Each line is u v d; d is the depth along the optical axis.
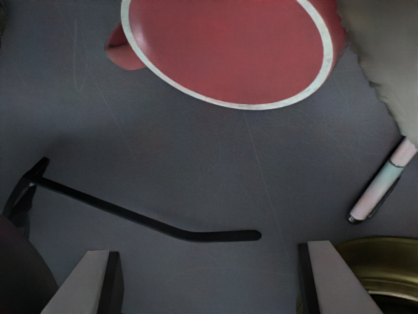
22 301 0.196
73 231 0.696
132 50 0.417
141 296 0.730
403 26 0.165
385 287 0.555
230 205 0.612
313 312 0.185
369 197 0.549
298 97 0.389
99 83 0.569
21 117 0.618
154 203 0.638
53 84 0.584
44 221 0.699
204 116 0.559
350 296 0.185
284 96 0.392
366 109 0.513
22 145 0.640
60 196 0.669
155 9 0.382
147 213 0.649
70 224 0.690
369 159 0.540
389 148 0.528
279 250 0.630
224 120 0.556
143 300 0.734
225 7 0.369
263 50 0.379
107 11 0.524
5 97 0.609
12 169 0.664
